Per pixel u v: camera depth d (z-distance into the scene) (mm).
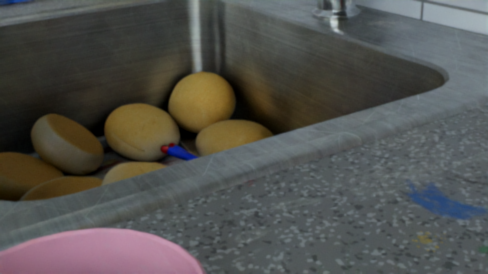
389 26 587
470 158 322
